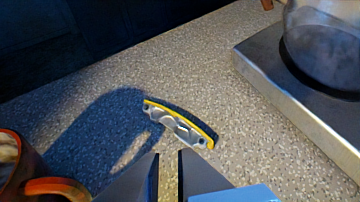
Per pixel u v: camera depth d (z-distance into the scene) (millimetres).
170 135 254
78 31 1831
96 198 63
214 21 455
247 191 51
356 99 234
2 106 290
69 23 1753
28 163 160
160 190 209
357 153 193
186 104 288
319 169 222
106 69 344
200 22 453
